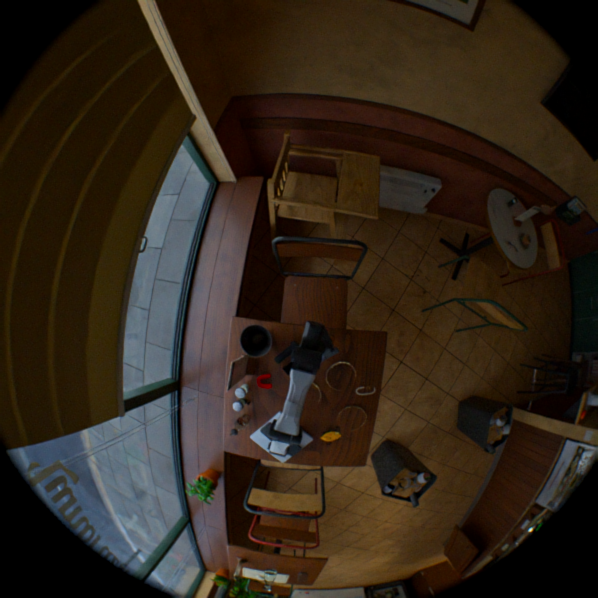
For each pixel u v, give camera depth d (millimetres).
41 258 223
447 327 1611
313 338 613
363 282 1715
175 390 940
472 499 1099
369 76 692
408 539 1029
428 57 496
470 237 1774
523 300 1614
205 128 763
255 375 891
